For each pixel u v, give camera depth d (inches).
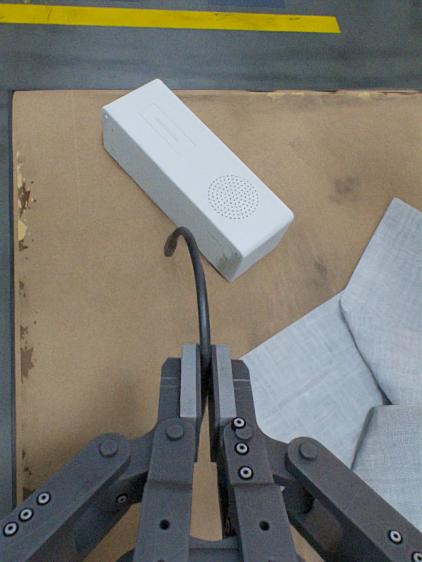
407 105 17.74
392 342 13.23
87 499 4.63
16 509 4.48
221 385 6.11
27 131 14.42
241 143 15.67
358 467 11.76
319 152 16.09
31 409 11.36
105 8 56.43
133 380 12.04
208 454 11.65
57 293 12.59
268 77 56.61
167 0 58.84
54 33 53.55
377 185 15.96
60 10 55.06
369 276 14.31
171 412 5.87
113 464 4.97
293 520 5.47
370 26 63.62
